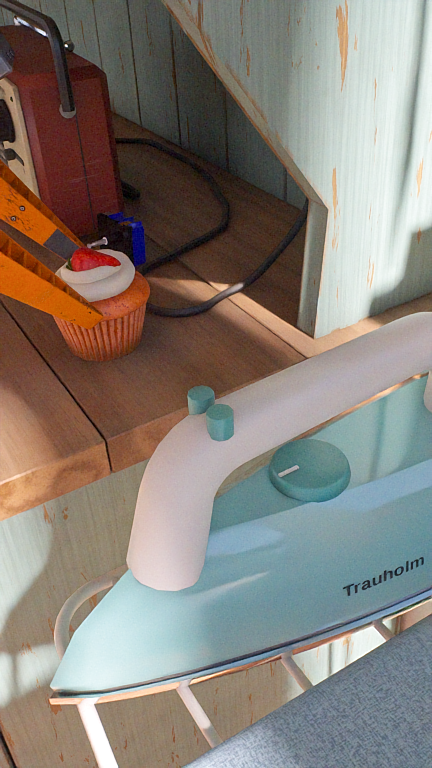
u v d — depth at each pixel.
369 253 0.533
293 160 0.458
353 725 0.328
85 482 0.474
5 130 0.653
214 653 0.362
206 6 0.382
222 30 0.393
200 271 0.647
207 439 0.313
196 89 0.836
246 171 0.803
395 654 0.355
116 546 0.545
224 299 0.604
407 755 0.316
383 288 0.559
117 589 0.343
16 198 0.524
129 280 0.517
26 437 0.473
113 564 0.553
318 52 0.430
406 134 0.496
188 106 0.865
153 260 0.654
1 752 0.596
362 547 0.366
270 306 0.590
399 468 0.377
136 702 0.658
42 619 0.543
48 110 0.630
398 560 0.375
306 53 0.426
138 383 0.515
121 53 0.974
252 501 0.364
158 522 0.322
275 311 0.584
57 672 0.352
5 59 0.417
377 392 0.353
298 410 0.328
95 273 0.506
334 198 0.490
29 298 0.464
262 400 0.324
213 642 0.359
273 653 0.372
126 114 1.027
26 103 0.623
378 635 0.846
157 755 0.722
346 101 0.457
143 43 0.910
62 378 0.525
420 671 0.347
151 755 0.716
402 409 0.416
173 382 0.513
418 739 0.321
